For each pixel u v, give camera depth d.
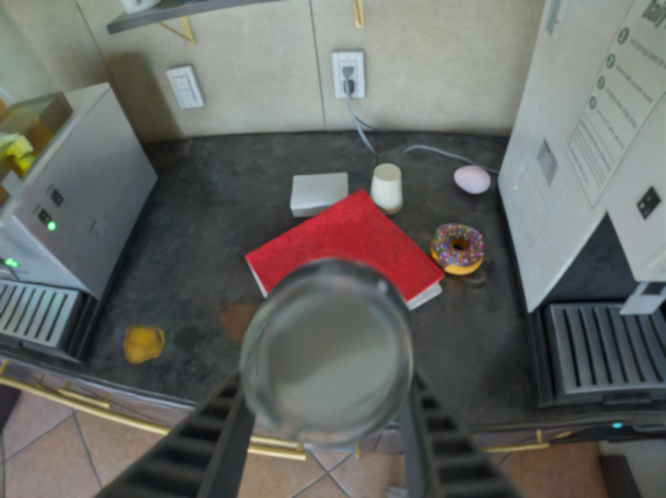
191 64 0.812
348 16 0.695
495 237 0.690
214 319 0.647
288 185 0.836
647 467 0.909
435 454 0.079
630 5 0.272
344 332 0.108
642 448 0.929
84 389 0.900
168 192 0.872
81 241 0.609
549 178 0.489
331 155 0.885
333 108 0.896
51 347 0.558
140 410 1.015
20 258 0.567
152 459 0.068
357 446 0.720
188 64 0.813
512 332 0.569
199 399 0.558
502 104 0.813
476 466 0.069
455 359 0.557
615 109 0.307
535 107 0.522
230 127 0.976
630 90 0.280
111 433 1.382
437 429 0.087
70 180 0.571
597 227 0.371
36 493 1.216
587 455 1.118
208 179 0.882
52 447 1.336
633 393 0.409
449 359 0.558
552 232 0.482
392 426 0.526
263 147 0.934
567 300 0.516
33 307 0.610
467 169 0.737
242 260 0.721
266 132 0.980
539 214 0.530
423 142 0.884
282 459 1.295
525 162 0.583
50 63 0.806
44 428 1.393
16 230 0.482
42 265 0.574
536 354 0.511
